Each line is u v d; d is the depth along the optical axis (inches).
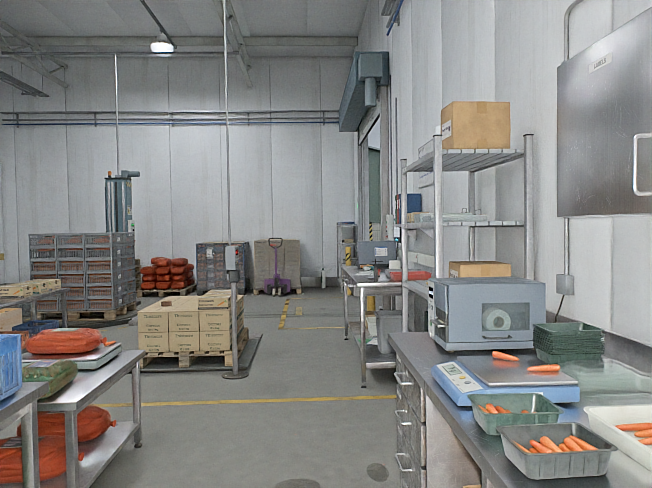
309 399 162.05
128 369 121.72
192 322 196.43
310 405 156.56
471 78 136.71
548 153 94.22
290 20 382.32
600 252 78.09
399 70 238.95
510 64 110.82
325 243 469.13
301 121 464.75
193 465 117.91
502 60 115.23
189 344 196.61
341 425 140.36
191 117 460.47
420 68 196.04
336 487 106.92
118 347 124.31
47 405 90.70
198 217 463.50
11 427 142.62
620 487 37.52
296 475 112.38
